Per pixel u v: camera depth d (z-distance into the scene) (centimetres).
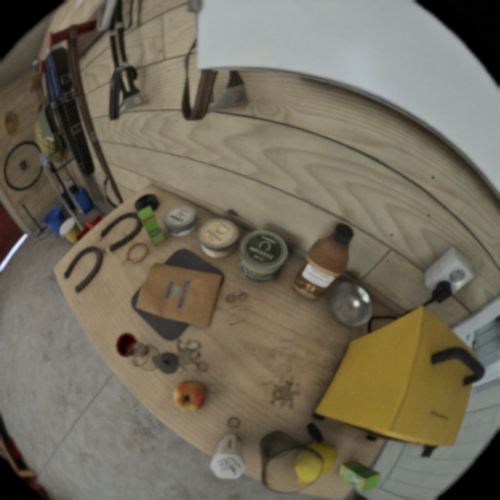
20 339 90.0
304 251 48.4
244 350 36.6
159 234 49.3
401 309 38.4
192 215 52.9
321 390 31.1
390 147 19.5
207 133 38.2
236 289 44.6
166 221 51.6
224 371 34.0
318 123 24.3
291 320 40.4
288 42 5.4
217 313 41.1
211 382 32.6
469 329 21.2
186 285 44.2
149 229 45.9
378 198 26.7
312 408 29.0
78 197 167.5
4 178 89.9
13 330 92.1
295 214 41.6
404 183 21.6
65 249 156.3
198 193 57.1
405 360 14.8
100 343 34.8
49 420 56.7
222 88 27.4
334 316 37.4
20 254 150.3
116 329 37.3
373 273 38.1
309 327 39.4
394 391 13.1
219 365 34.7
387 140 19.1
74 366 93.2
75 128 49.1
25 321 102.5
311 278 36.6
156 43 21.5
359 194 28.8
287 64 6.6
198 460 68.9
